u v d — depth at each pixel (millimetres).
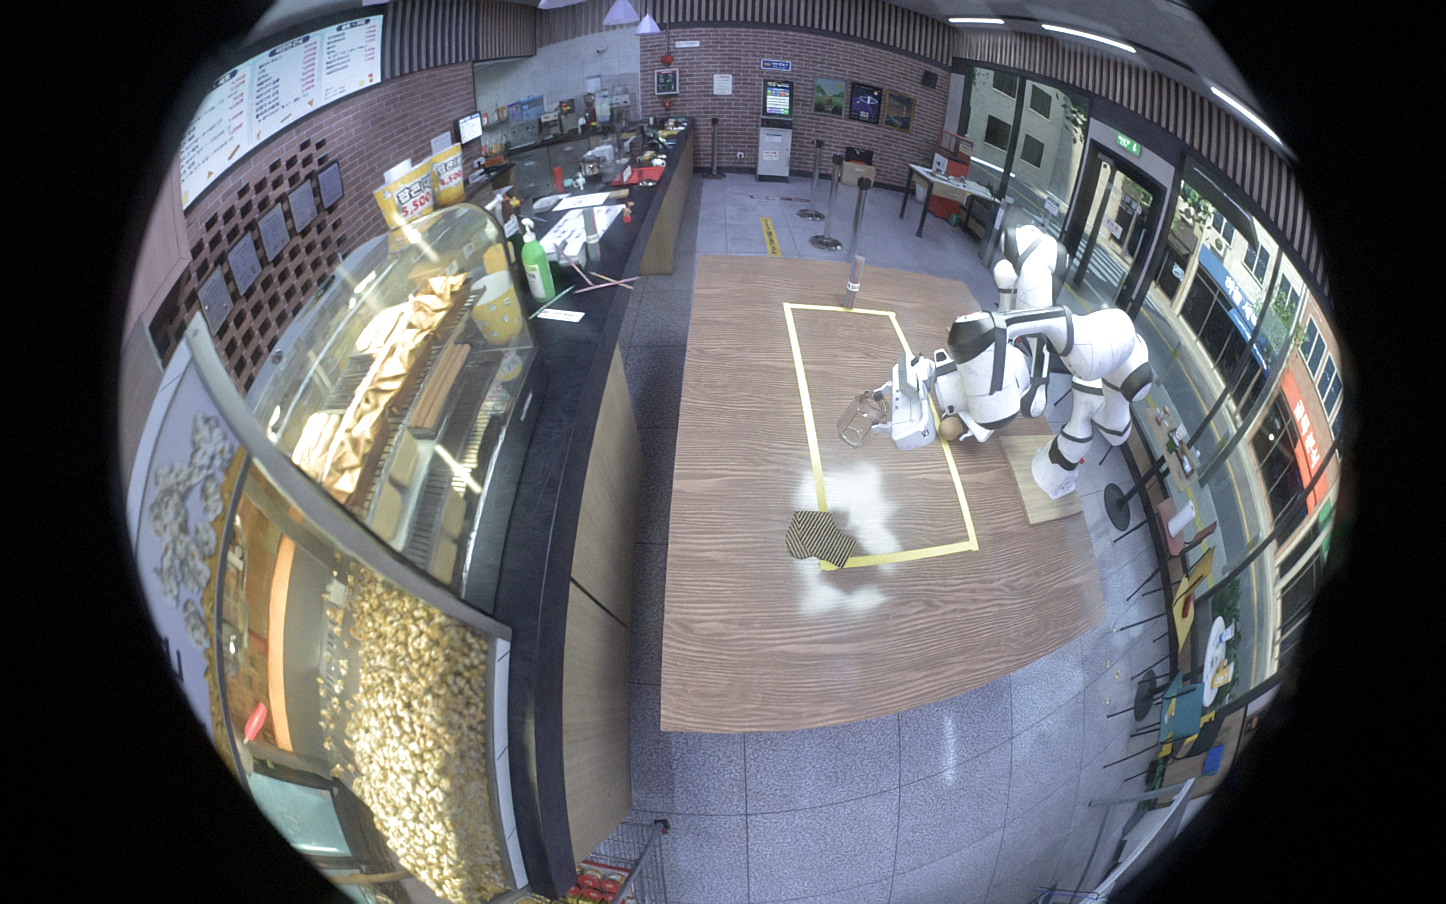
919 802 771
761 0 2652
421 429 615
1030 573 755
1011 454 989
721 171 4828
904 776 887
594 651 889
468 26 1403
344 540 211
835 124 4191
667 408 2078
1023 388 520
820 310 1408
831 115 4070
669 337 2442
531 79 3261
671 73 3538
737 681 653
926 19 2466
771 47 3288
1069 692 924
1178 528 882
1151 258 1272
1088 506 1638
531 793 334
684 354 2344
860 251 3342
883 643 694
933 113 3786
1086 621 615
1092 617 616
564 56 3092
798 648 699
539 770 381
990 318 477
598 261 1335
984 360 484
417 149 1774
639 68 3469
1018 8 864
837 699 619
